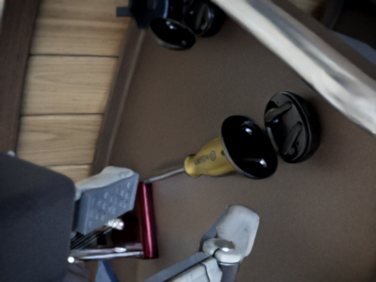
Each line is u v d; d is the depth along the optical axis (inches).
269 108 15.71
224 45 19.20
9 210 2.53
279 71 16.66
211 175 18.71
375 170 13.63
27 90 26.40
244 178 18.76
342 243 14.87
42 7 23.30
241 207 6.91
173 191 23.42
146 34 24.93
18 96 25.47
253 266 18.68
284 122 15.18
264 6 10.65
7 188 2.71
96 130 31.30
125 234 26.90
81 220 6.21
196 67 21.02
